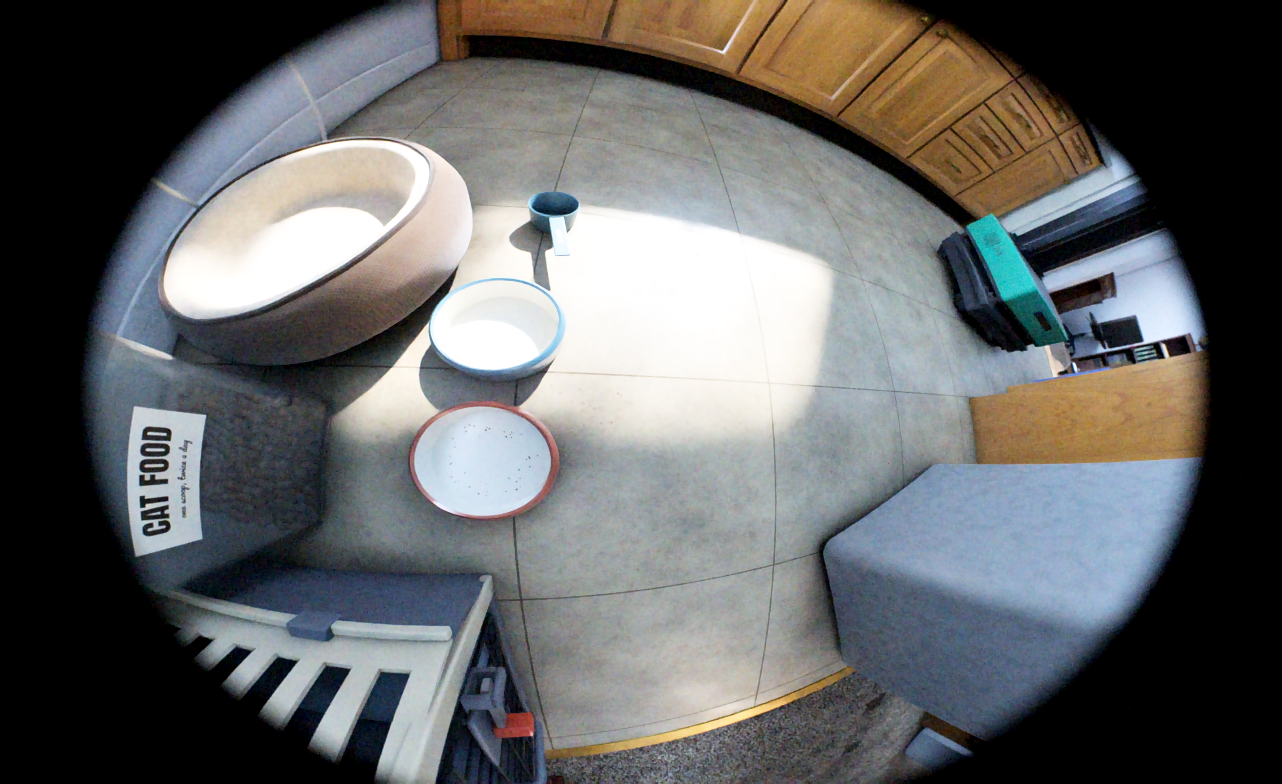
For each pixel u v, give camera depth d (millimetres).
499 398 287
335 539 204
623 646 255
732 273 412
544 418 296
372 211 240
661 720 230
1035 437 410
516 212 339
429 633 117
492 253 318
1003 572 150
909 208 816
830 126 736
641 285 363
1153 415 179
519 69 449
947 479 369
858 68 417
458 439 260
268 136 165
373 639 104
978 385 613
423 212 195
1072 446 331
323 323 176
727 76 547
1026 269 452
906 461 440
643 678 247
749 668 281
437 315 247
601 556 278
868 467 407
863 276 527
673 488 316
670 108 535
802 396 394
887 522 326
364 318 203
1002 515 223
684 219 416
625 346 338
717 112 599
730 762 220
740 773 212
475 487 255
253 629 70
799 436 378
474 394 281
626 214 387
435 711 66
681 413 338
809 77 496
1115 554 81
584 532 280
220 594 85
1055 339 533
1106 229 275
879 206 699
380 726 124
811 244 498
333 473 221
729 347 377
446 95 362
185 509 70
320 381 234
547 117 409
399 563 219
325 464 220
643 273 368
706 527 315
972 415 561
